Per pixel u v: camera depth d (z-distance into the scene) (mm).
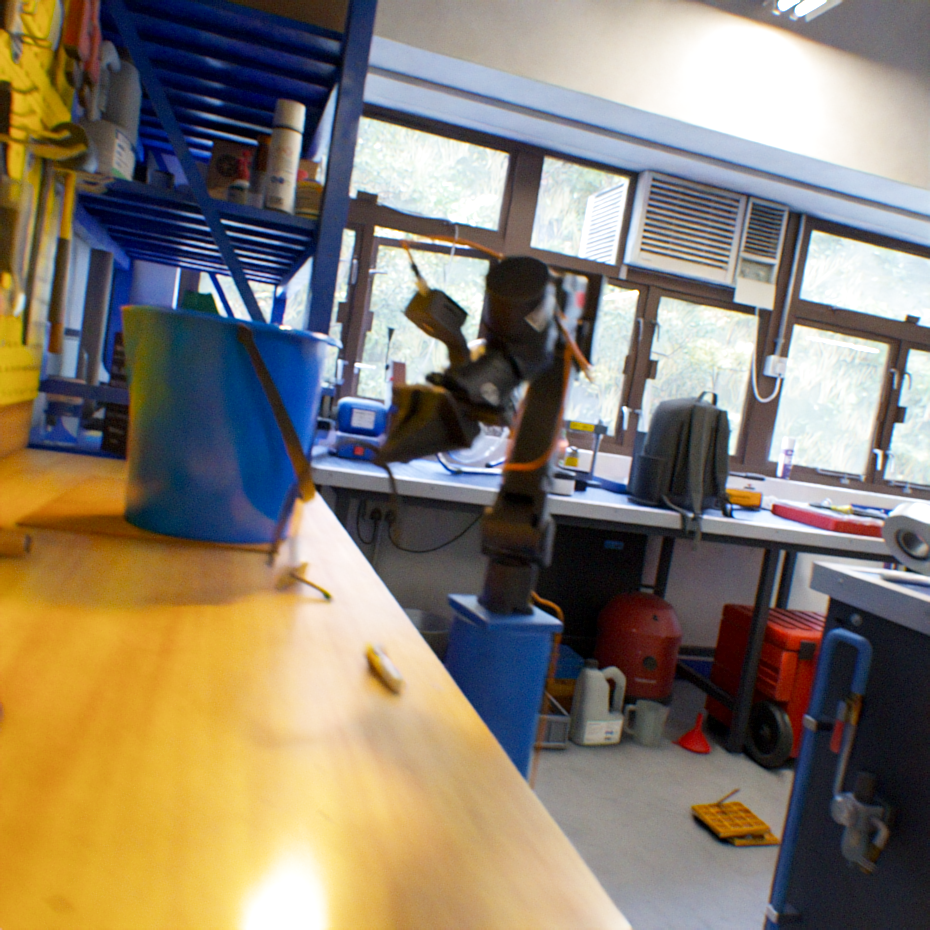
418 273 704
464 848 413
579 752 2807
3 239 918
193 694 548
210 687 564
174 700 534
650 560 3709
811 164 3233
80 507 1071
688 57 2983
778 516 3349
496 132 3362
